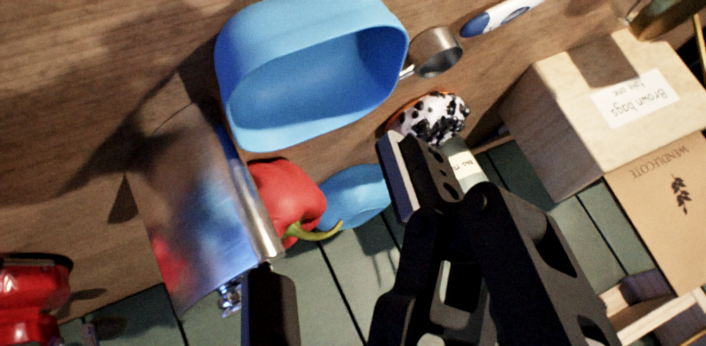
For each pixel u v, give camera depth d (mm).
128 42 234
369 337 124
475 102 539
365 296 647
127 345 582
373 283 655
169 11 228
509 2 352
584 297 109
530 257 103
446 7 335
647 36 391
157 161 309
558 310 96
